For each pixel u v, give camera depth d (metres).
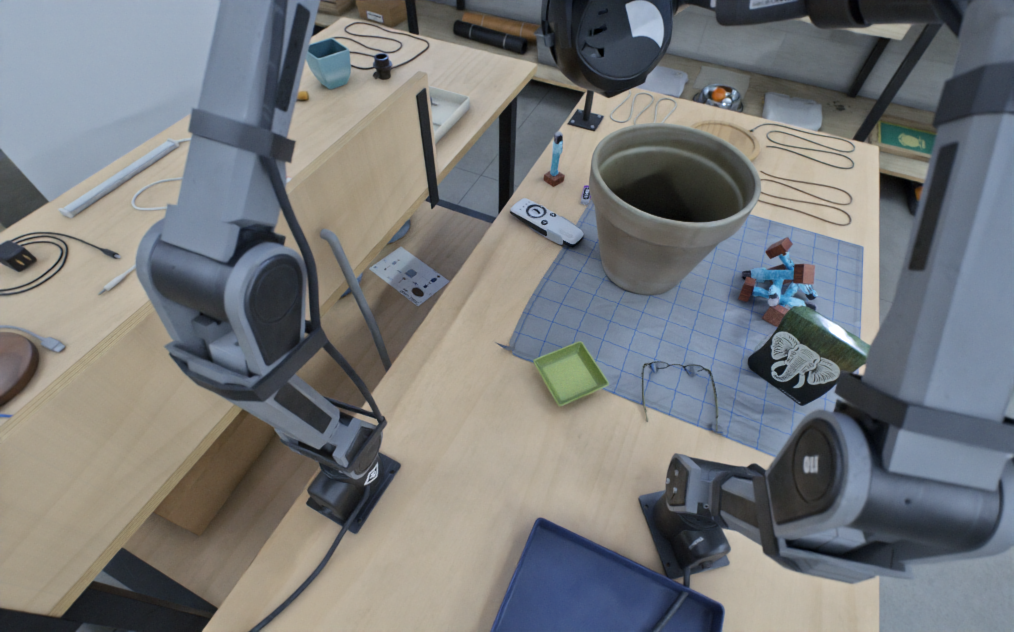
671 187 0.868
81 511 0.555
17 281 0.856
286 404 0.404
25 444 0.474
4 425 0.465
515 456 0.683
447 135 1.148
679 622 0.565
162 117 1.670
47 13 1.385
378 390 0.741
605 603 0.575
